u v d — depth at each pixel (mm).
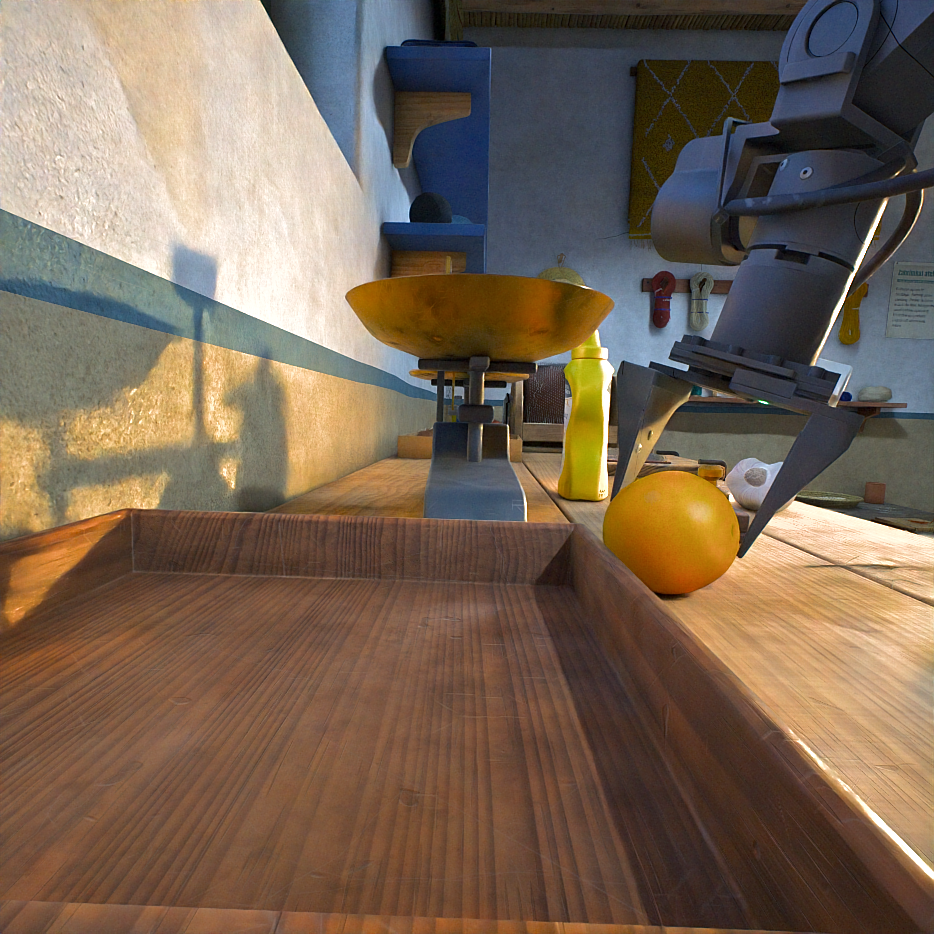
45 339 275
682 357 310
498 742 146
